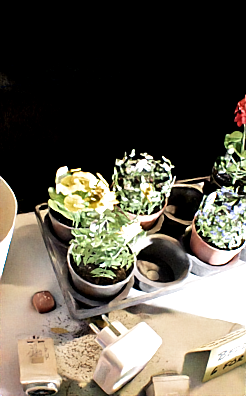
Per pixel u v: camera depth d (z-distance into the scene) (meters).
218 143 2.186
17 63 1.813
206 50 3.144
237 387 0.463
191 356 0.494
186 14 4.329
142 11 3.336
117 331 0.404
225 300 0.573
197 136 2.199
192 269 0.597
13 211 0.459
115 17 3.696
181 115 2.346
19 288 0.532
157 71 2.784
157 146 2.053
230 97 2.689
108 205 0.416
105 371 0.393
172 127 2.221
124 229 0.386
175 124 2.252
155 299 0.558
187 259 0.565
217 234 0.528
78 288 0.496
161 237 0.589
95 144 1.975
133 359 0.372
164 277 0.585
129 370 0.378
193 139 2.167
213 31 2.987
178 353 0.496
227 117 2.445
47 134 1.788
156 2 4.548
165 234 0.657
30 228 0.617
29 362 0.409
